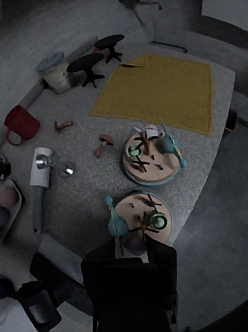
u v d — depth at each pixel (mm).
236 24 361
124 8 490
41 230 271
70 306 214
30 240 295
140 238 195
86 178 319
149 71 397
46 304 128
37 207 282
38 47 349
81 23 406
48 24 304
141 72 400
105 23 497
